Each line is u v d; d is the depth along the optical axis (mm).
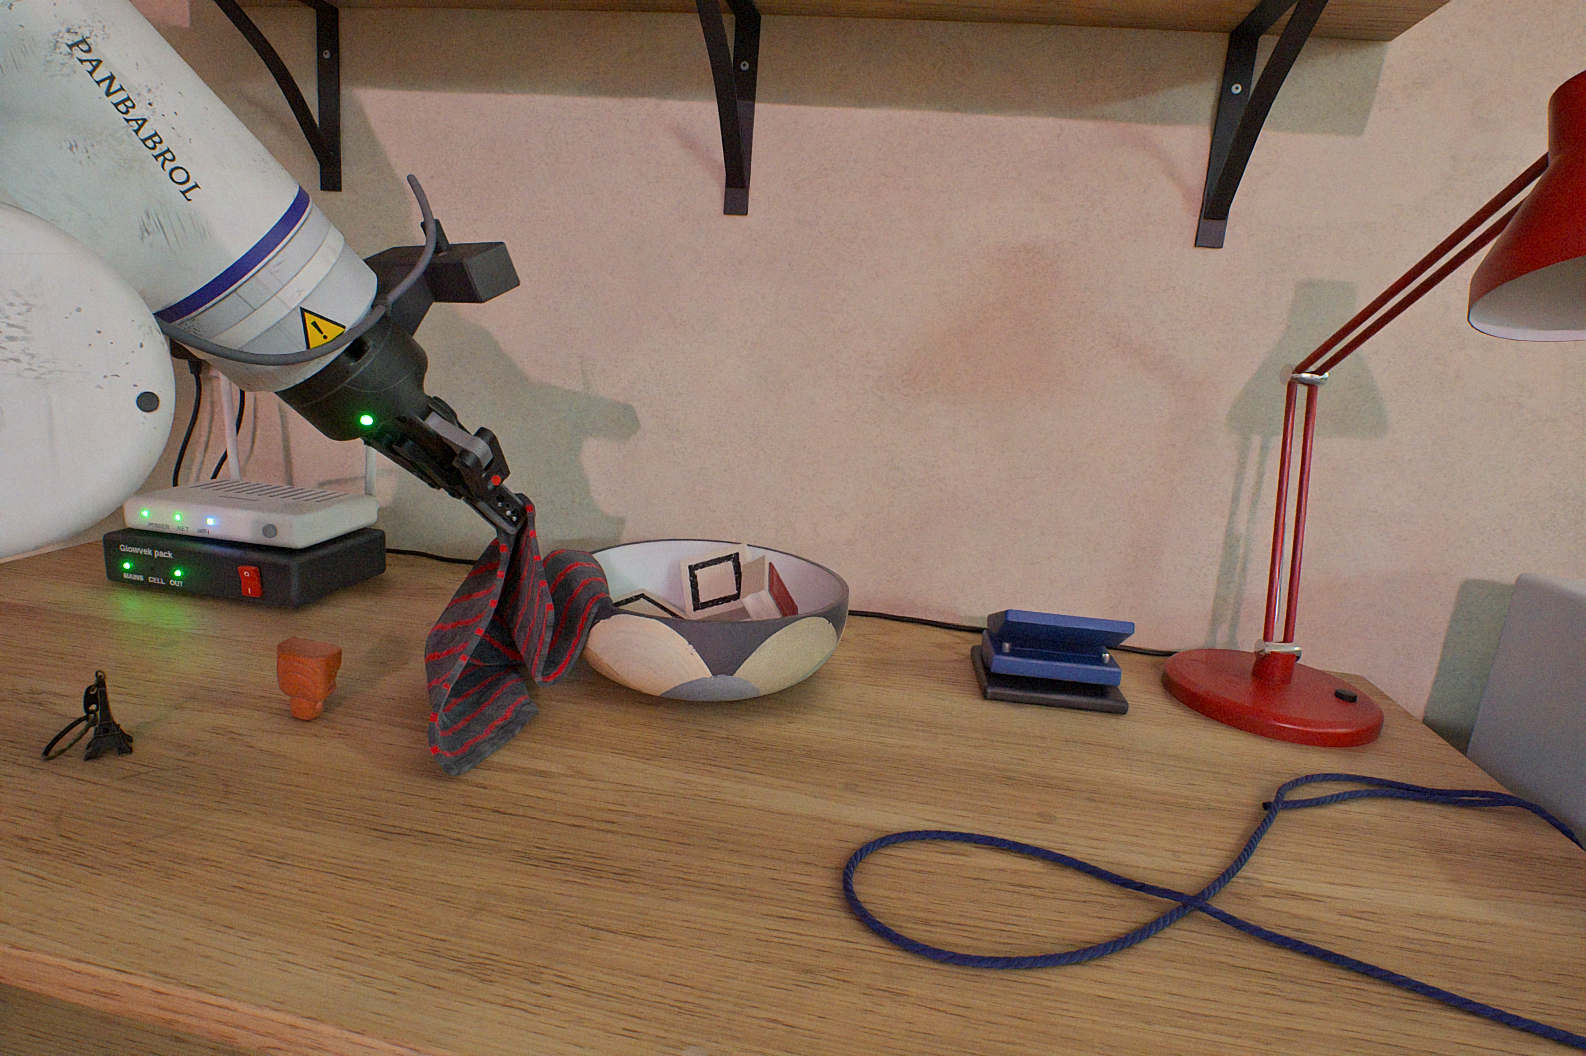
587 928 383
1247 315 768
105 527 1023
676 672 578
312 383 440
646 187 832
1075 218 774
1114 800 535
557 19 812
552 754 534
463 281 468
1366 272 744
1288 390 702
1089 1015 356
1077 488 825
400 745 528
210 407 964
